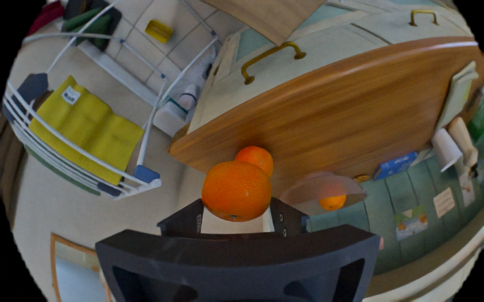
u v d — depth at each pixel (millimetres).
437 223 169
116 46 632
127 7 426
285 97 153
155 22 586
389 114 160
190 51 813
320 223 437
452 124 131
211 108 280
